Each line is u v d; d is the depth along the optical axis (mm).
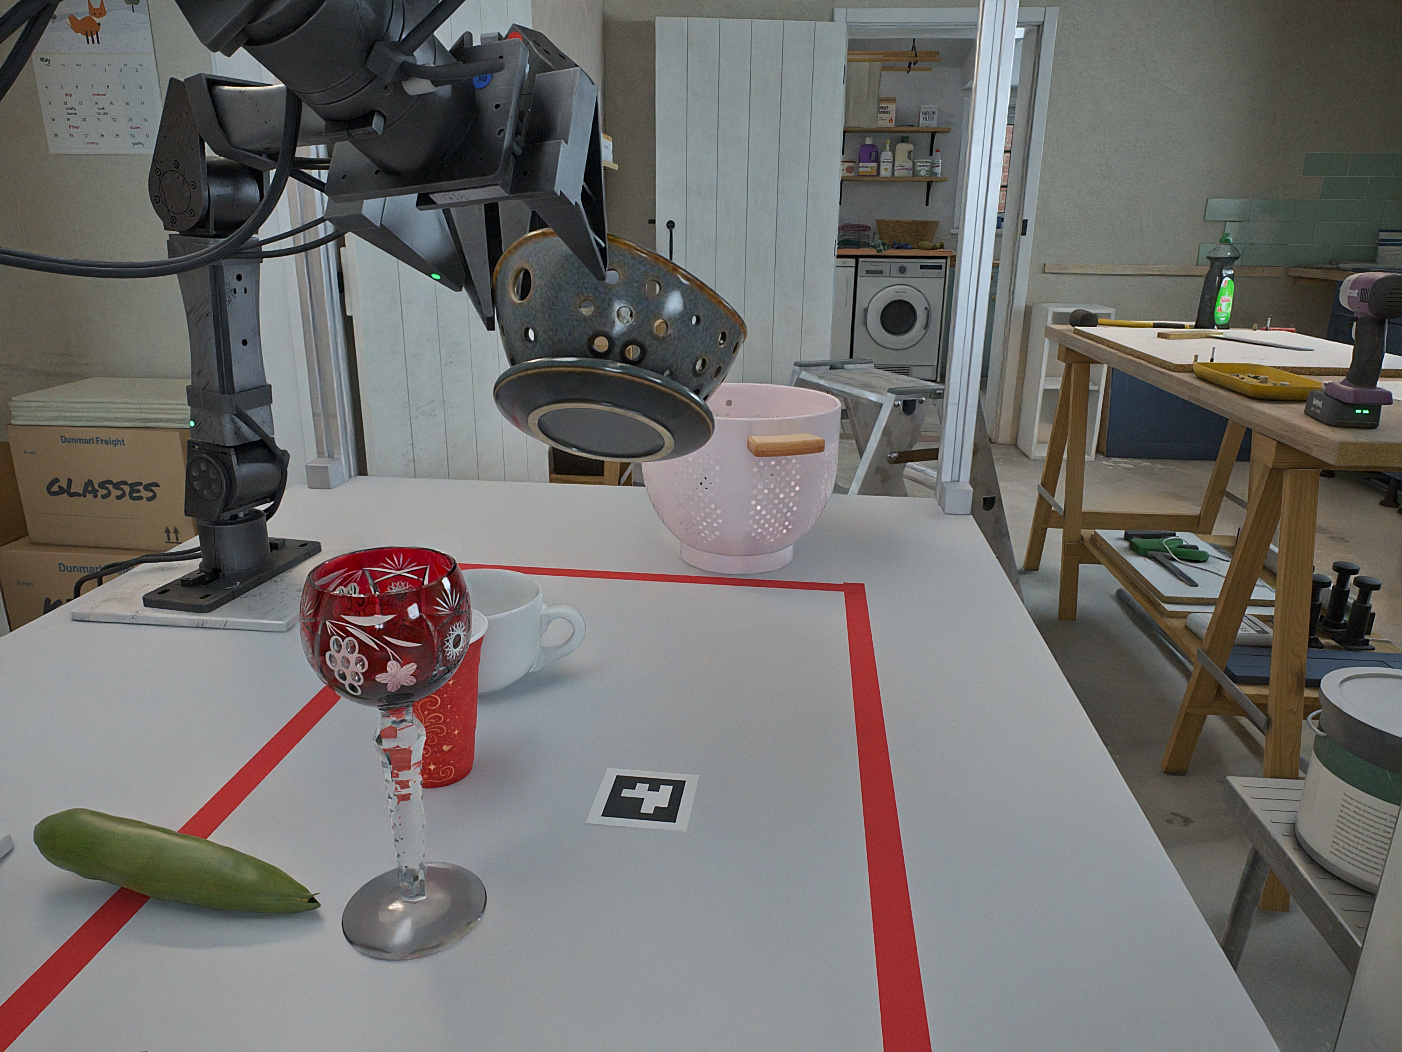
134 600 929
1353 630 1961
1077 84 4405
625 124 4623
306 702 762
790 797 644
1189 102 4388
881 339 6736
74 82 2215
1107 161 4492
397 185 451
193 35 2166
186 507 943
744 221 4565
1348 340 4093
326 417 1375
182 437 2061
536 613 770
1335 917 854
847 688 795
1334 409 1436
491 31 2226
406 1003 471
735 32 4311
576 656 847
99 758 680
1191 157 4456
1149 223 4557
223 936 514
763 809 630
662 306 584
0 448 2495
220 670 813
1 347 2433
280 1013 465
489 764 678
